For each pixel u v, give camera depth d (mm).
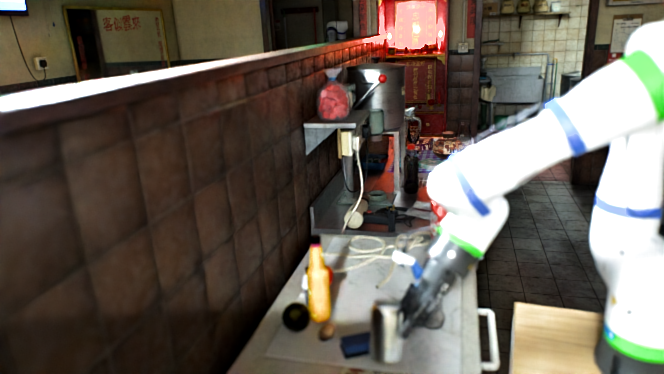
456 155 915
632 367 902
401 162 2371
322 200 1901
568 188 4602
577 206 4162
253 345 1156
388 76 2041
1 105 594
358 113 1827
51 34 3640
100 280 751
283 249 1548
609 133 794
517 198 4416
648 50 768
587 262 3220
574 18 6792
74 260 698
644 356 885
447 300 1293
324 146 1981
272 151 1428
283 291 1387
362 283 1400
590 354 1006
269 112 1396
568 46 6919
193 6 5094
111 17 4238
